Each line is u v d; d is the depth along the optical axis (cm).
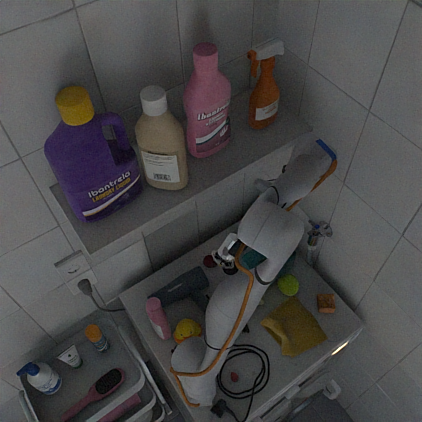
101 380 142.3
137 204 95.1
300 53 104.8
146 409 162.7
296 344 131.8
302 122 108.8
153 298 120.4
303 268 147.6
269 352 131.5
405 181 96.1
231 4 94.3
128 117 98.9
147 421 186.5
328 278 149.7
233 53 104.9
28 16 71.1
